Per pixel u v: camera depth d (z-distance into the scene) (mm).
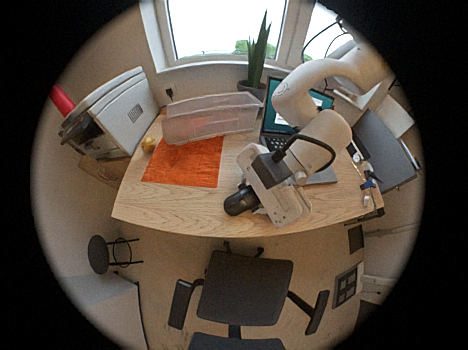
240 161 260
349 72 54
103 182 677
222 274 402
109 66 205
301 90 108
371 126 338
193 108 379
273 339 153
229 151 372
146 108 419
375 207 256
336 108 456
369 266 448
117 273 588
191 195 299
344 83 85
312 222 261
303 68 94
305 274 684
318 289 573
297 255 786
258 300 330
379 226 512
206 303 328
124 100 268
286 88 125
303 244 831
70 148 304
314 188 312
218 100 378
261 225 264
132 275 628
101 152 324
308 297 551
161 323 408
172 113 367
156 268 712
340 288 470
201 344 126
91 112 148
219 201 293
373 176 303
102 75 225
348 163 377
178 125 315
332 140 106
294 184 301
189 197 296
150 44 211
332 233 846
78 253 277
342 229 849
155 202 285
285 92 128
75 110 109
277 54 359
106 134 247
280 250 823
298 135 91
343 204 281
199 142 391
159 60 327
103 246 390
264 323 257
